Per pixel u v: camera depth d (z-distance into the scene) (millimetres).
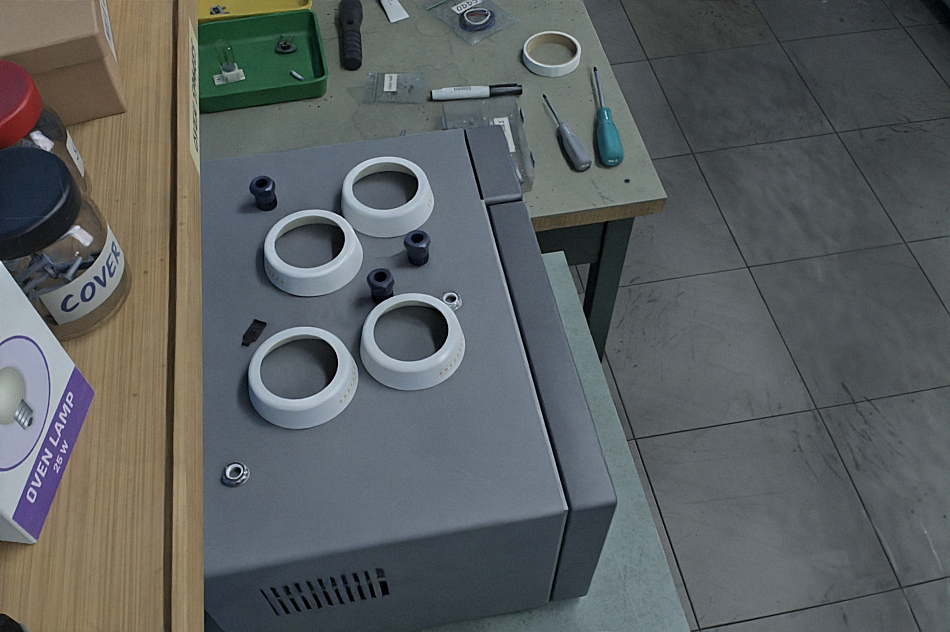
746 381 1940
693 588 1672
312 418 733
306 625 811
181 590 321
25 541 338
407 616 845
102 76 465
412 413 747
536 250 855
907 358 1967
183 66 498
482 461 719
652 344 2001
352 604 786
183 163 452
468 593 821
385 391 760
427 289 826
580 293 2092
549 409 749
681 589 1670
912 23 2680
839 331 2014
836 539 1724
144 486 355
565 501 700
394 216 848
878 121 2423
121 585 331
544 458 720
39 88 458
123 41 525
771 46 2620
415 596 800
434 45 1397
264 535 685
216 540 683
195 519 351
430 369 746
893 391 1918
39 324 332
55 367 346
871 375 1943
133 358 391
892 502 1766
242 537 684
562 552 777
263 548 679
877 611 1638
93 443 367
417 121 1294
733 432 1865
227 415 749
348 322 804
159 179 457
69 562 336
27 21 449
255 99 1301
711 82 2530
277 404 724
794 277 2108
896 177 2297
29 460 331
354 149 939
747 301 2069
